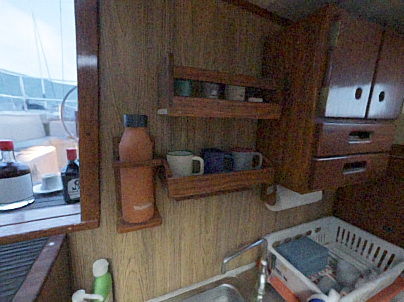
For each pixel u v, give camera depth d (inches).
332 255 31.39
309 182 20.43
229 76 19.01
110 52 17.91
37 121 104.20
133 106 19.65
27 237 17.46
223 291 27.39
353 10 22.49
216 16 21.46
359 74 19.67
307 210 35.59
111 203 20.56
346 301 20.26
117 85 18.68
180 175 19.43
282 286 27.30
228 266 29.75
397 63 22.13
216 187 19.98
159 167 21.26
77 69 16.75
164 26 19.42
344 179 22.29
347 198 36.32
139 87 19.54
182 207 24.31
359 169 23.81
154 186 21.78
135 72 19.12
